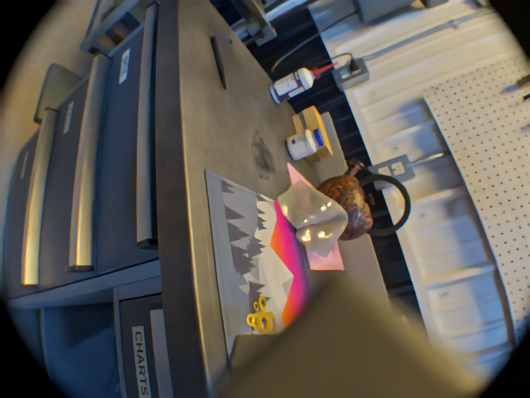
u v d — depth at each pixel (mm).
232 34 529
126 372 273
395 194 770
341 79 873
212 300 224
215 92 365
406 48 855
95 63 463
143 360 264
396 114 820
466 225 661
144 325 275
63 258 399
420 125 761
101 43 1170
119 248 326
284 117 701
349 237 614
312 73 617
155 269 286
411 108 801
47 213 472
